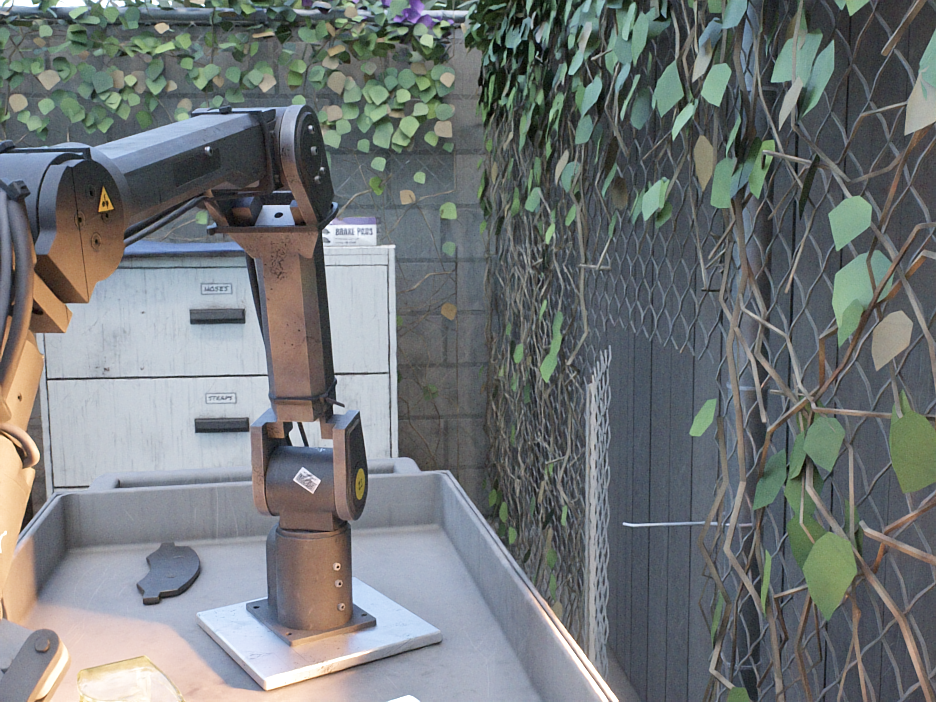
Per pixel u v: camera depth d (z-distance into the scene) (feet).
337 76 10.988
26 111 10.814
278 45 11.719
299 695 2.428
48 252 1.367
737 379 3.482
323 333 2.586
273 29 11.692
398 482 3.726
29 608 2.967
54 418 9.496
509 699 2.398
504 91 8.939
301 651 2.596
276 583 2.824
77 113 10.845
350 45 11.179
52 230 1.386
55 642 1.163
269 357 2.592
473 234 12.196
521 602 2.538
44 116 10.997
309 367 2.567
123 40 11.559
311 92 11.818
